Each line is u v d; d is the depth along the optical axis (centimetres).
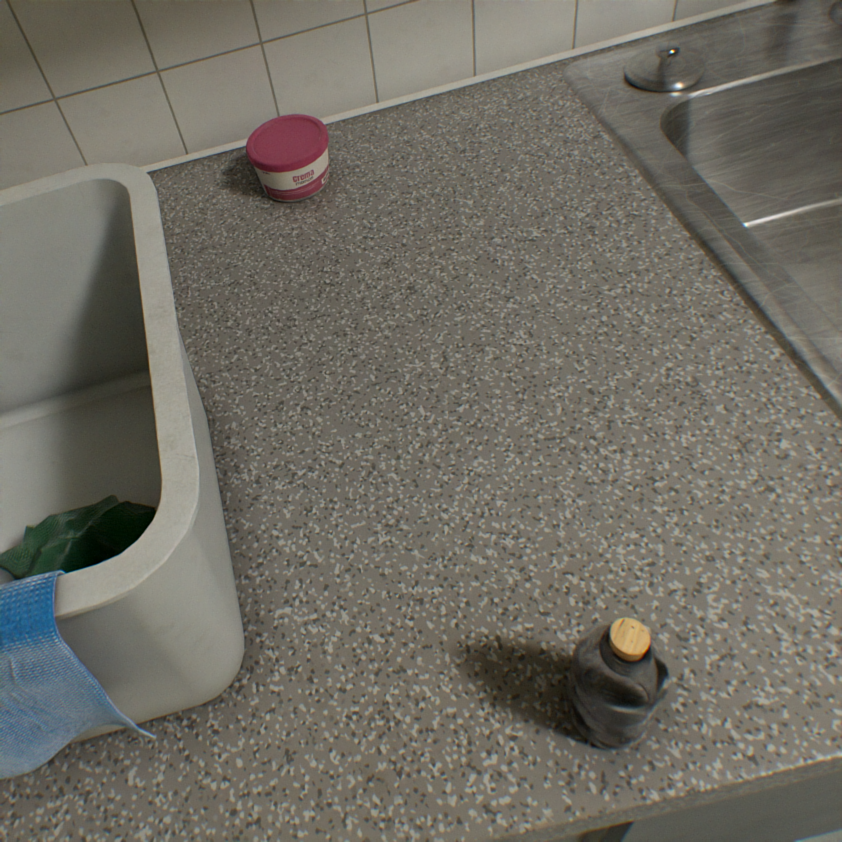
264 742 42.0
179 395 33.2
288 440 54.6
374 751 40.6
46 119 74.8
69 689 31.2
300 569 48.1
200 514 37.9
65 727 34.9
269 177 70.1
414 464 51.3
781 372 50.4
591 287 58.2
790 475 45.8
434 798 38.7
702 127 72.8
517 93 76.3
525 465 49.7
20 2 66.8
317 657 44.3
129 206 45.7
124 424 53.9
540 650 42.2
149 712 42.4
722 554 43.6
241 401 57.8
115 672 36.6
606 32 77.4
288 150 69.5
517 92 76.4
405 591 45.8
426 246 64.7
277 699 43.3
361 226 68.0
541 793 37.9
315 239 68.1
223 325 63.4
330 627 45.3
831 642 39.7
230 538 50.5
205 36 71.4
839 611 40.5
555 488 48.2
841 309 72.3
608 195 64.3
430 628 44.1
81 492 50.9
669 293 56.4
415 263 63.7
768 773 36.6
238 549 49.8
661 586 43.1
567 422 51.1
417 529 48.3
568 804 37.4
